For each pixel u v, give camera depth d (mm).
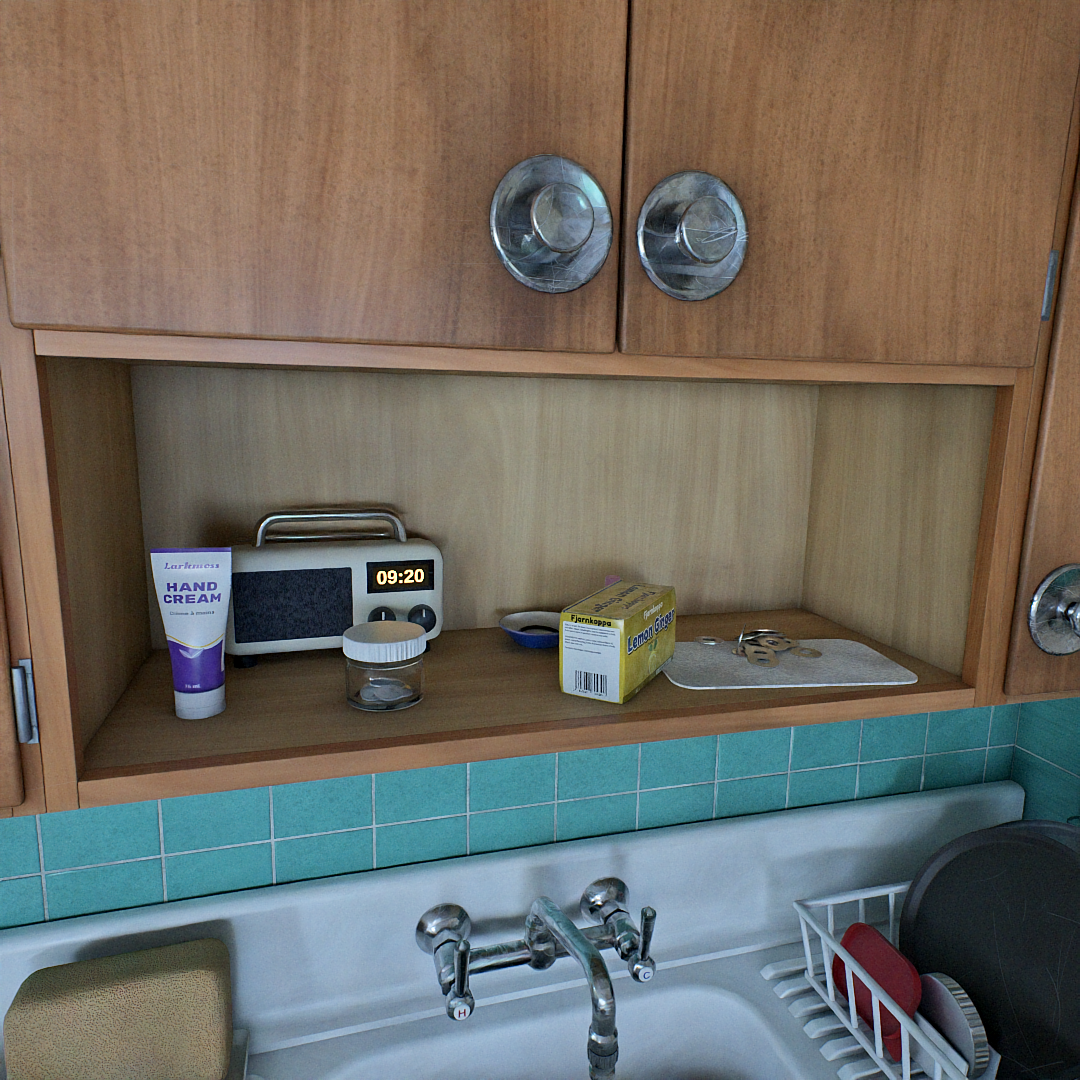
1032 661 732
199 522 788
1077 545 721
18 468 482
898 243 613
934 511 786
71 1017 722
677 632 889
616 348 575
